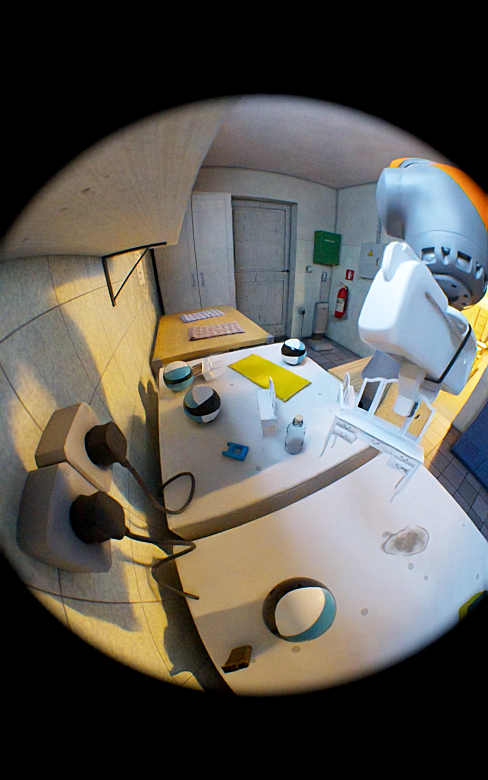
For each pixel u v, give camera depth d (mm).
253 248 2149
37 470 93
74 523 87
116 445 165
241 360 725
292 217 1979
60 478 96
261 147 886
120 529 114
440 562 183
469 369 162
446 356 136
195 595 192
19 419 93
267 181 1495
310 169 1275
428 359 125
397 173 94
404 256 104
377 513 290
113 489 232
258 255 2230
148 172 59
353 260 2121
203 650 160
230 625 159
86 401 228
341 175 1289
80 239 134
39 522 63
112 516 112
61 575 66
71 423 137
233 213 1779
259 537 274
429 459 1233
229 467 383
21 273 83
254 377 632
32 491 77
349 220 1867
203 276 1629
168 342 882
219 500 326
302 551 253
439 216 89
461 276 101
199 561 238
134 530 238
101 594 95
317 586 164
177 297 1652
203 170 1208
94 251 230
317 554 247
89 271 259
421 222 108
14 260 65
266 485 351
